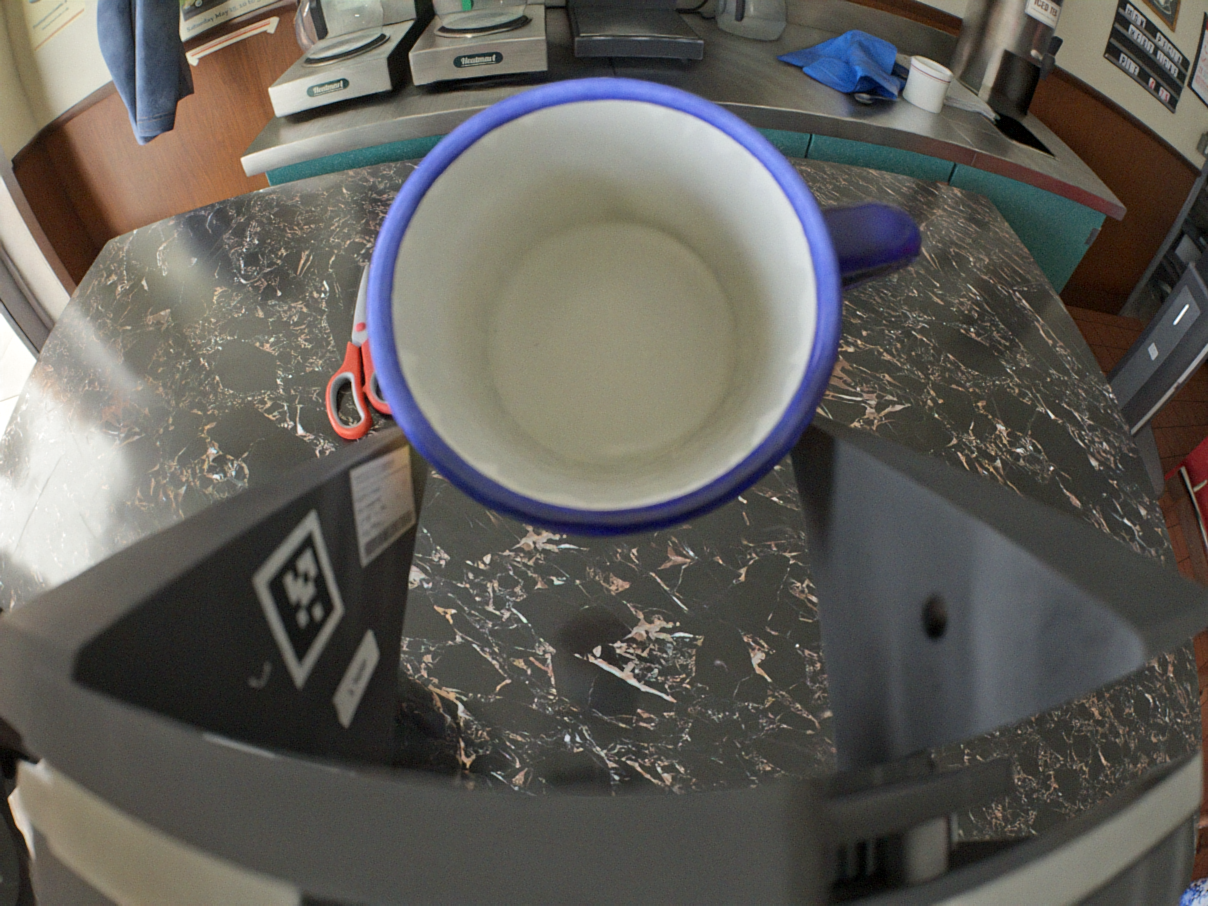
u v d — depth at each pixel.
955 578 0.055
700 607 0.361
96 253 1.258
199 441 0.423
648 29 0.726
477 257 0.144
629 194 0.148
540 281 0.180
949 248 0.578
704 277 0.177
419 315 0.116
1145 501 0.397
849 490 0.089
